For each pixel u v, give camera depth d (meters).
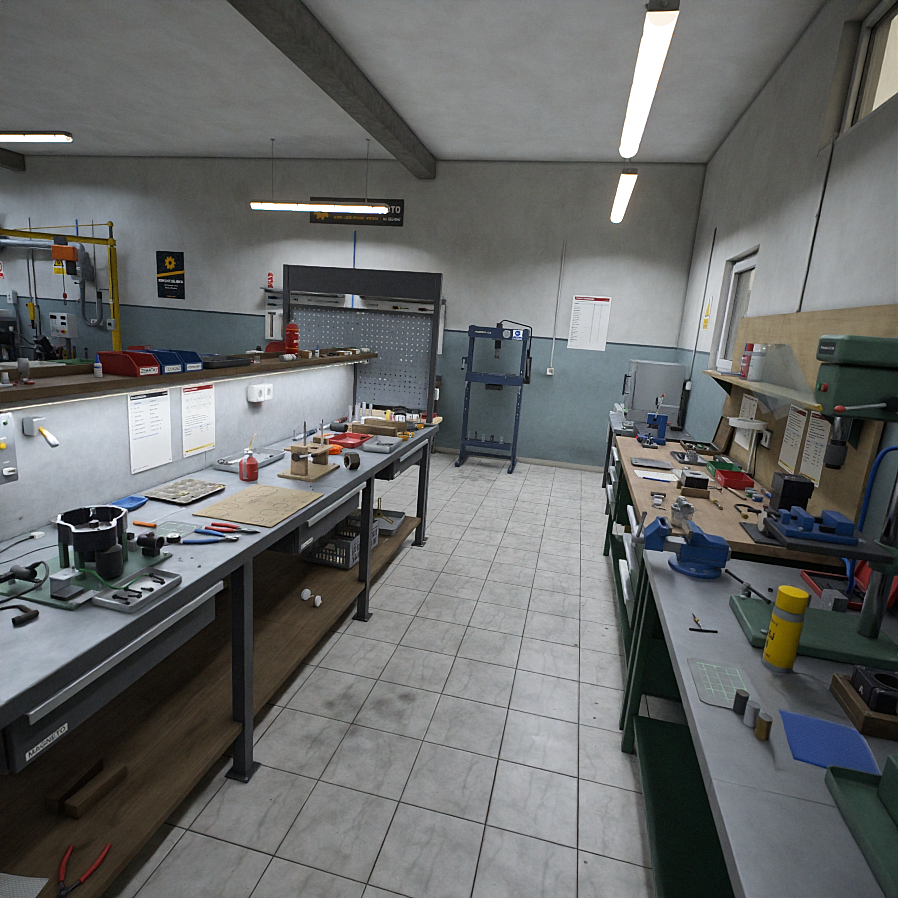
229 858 1.674
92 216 7.542
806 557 2.020
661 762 1.937
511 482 5.949
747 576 1.884
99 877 1.374
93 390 1.663
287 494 2.194
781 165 3.356
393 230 6.647
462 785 2.002
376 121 4.678
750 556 2.122
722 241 4.649
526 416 6.717
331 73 3.809
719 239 4.769
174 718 1.916
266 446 2.957
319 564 3.170
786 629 1.317
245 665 1.872
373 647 2.796
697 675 1.300
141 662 1.348
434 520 4.642
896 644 1.445
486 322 6.607
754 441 3.012
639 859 1.769
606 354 6.366
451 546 4.130
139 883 1.583
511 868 1.708
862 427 1.979
